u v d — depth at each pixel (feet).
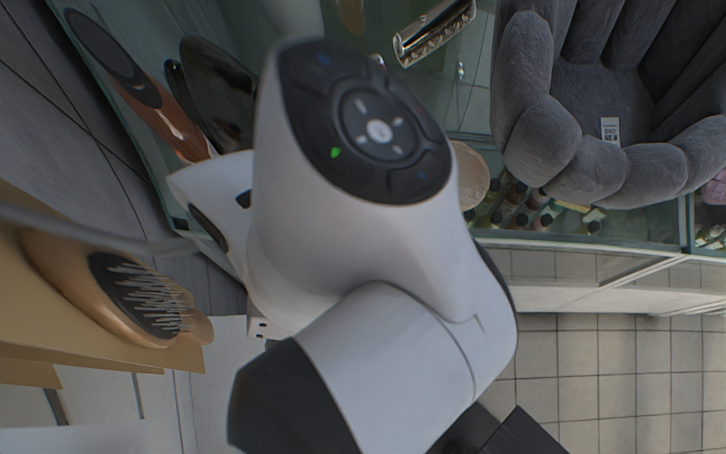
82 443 0.763
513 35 1.885
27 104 1.813
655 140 2.554
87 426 0.778
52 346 0.713
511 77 1.912
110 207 1.904
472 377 0.748
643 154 2.167
